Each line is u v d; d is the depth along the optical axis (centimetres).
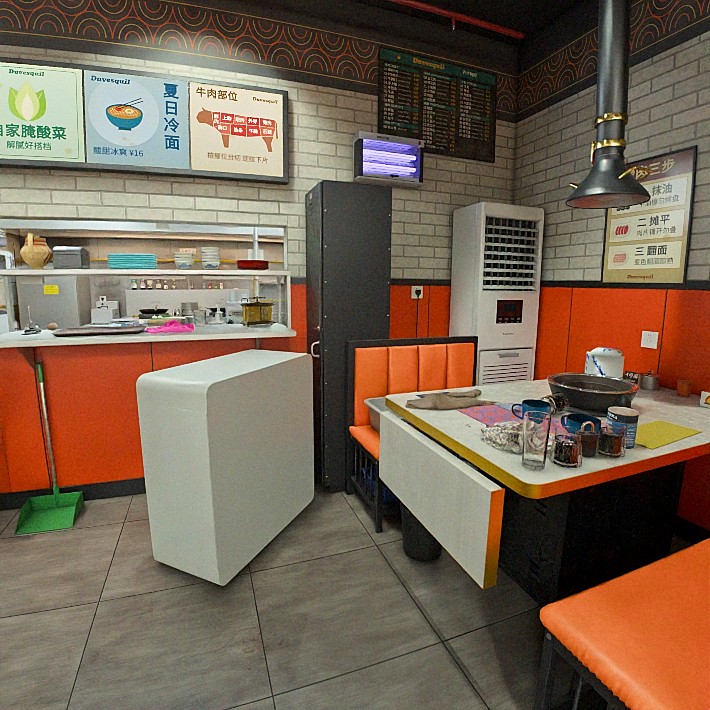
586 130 236.4
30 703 110.2
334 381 233.2
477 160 284.1
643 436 132.0
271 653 133.6
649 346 208.3
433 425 144.5
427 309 288.2
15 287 520.9
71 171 202.8
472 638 140.1
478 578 113.0
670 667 78.0
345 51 241.7
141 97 202.8
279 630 143.5
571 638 89.7
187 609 151.8
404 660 131.5
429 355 243.8
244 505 173.6
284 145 231.6
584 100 235.7
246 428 171.9
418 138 266.2
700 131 178.0
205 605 154.3
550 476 104.7
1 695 111.6
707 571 106.7
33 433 214.3
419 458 143.5
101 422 225.8
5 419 208.4
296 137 239.9
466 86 272.7
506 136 290.4
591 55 228.0
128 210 215.1
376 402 229.5
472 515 114.8
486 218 259.3
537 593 149.2
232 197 232.7
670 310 197.9
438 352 245.9
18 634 134.6
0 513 210.6
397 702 116.8
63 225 471.3
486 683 122.5
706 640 83.9
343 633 142.7
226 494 162.0
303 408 217.0
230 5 216.0
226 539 163.4
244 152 224.7
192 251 617.9
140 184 215.2
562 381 179.1
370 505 211.8
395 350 236.2
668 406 166.7
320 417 235.5
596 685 83.6
